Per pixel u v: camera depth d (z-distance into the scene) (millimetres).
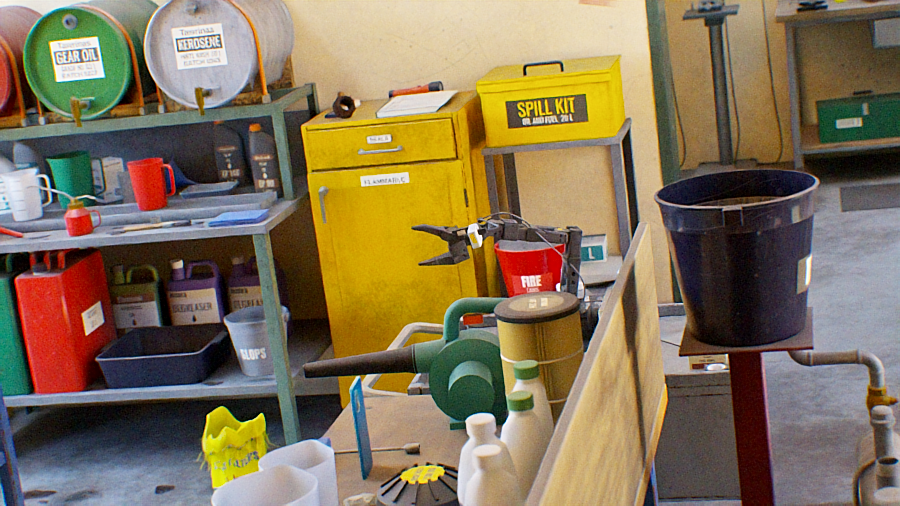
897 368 5289
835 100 8077
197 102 5034
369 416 2904
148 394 5109
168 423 5704
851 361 2483
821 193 7838
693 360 3022
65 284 5127
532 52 5315
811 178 2425
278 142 5120
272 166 5198
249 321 5224
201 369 5101
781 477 4541
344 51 5454
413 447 2686
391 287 5148
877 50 8422
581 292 4817
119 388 5167
